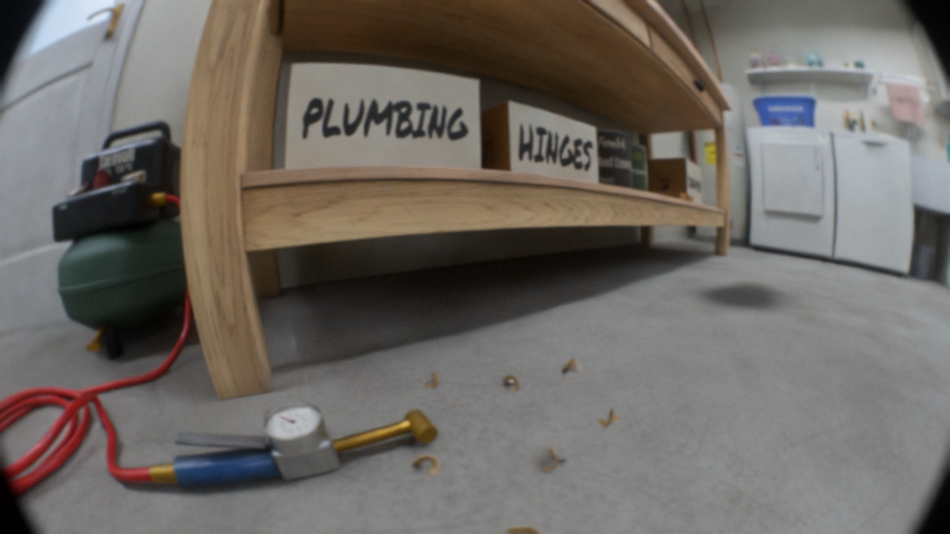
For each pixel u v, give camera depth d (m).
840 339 0.274
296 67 0.351
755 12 1.331
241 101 0.222
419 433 0.220
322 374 0.342
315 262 0.854
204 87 0.192
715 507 0.125
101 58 0.251
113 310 0.253
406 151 0.473
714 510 0.123
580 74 0.895
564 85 1.011
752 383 0.253
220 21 0.175
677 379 0.300
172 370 0.286
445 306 0.627
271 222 0.286
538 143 0.610
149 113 0.451
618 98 1.073
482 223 0.438
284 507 0.145
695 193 1.229
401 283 0.841
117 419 0.152
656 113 1.171
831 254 1.065
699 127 1.228
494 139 0.608
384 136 0.449
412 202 0.376
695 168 1.212
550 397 0.300
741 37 1.601
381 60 0.835
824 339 0.294
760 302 0.533
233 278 0.253
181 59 0.463
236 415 0.234
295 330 0.482
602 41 0.649
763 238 1.531
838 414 0.141
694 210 0.937
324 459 0.184
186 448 0.166
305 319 0.541
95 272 0.221
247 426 0.222
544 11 0.543
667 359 0.351
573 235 1.460
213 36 0.177
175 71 0.464
